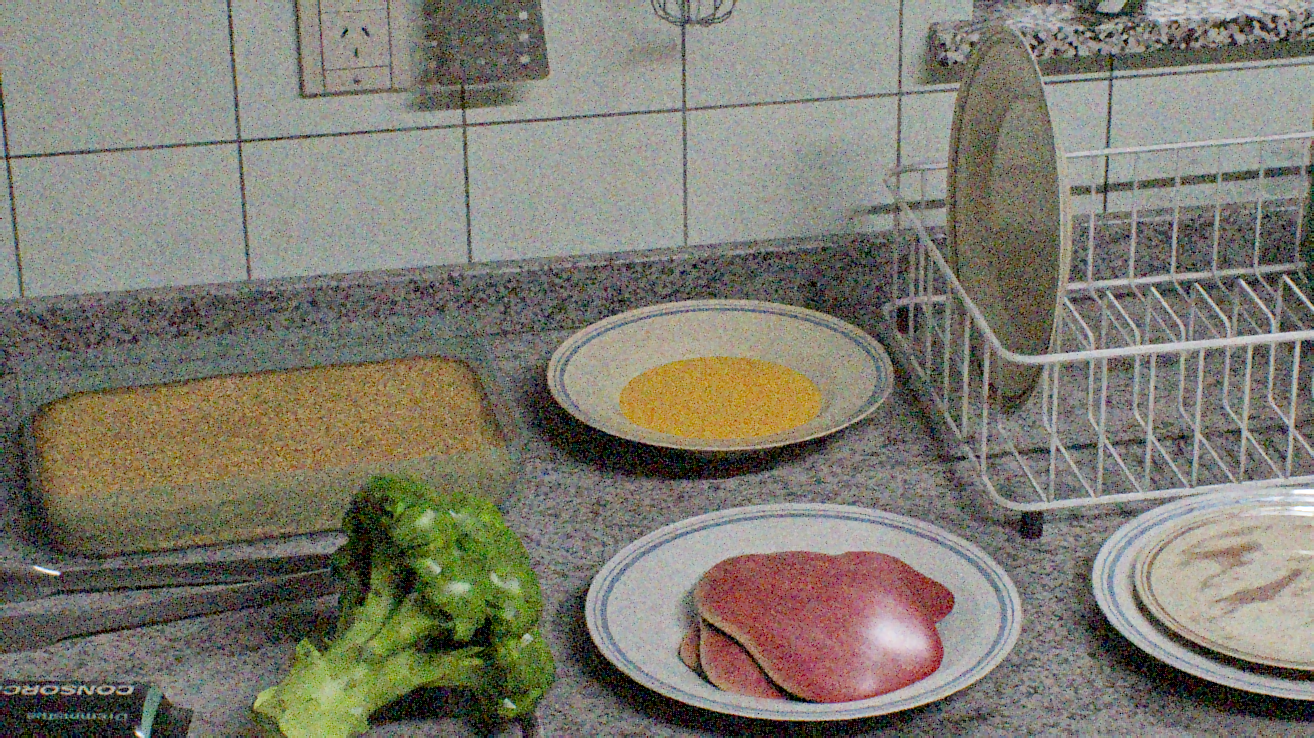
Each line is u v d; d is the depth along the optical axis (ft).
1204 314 7.722
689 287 7.679
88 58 7.265
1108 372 7.448
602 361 7.284
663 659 6.244
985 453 6.827
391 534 5.899
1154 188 7.862
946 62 7.527
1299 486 6.953
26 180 7.355
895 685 6.129
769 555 6.536
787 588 6.387
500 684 6.020
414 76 7.415
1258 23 7.626
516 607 5.913
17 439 7.186
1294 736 6.077
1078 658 6.329
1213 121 7.816
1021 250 7.068
